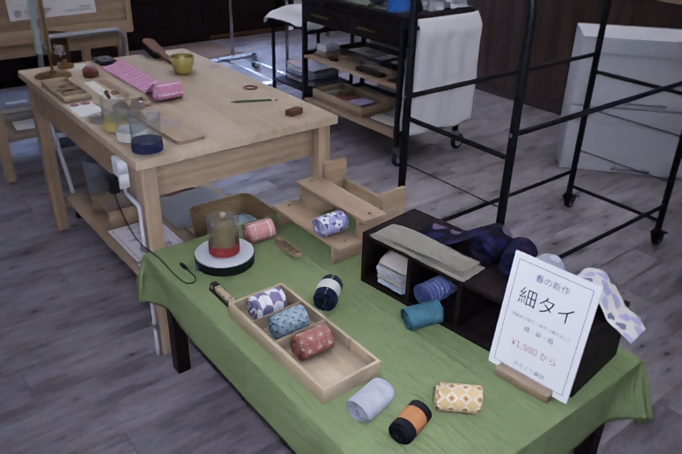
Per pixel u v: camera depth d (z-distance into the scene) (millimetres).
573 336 1464
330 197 2149
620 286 2779
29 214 3221
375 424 1443
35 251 2915
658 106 3592
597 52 3046
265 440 1981
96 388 2161
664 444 2006
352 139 4231
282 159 2339
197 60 2979
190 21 6398
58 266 2811
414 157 3988
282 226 2241
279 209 2209
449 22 3522
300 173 3736
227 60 5415
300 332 1670
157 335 2275
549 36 4624
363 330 1743
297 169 3785
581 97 3698
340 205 2099
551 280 1479
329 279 1832
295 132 2263
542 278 1493
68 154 3899
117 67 2816
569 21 4473
